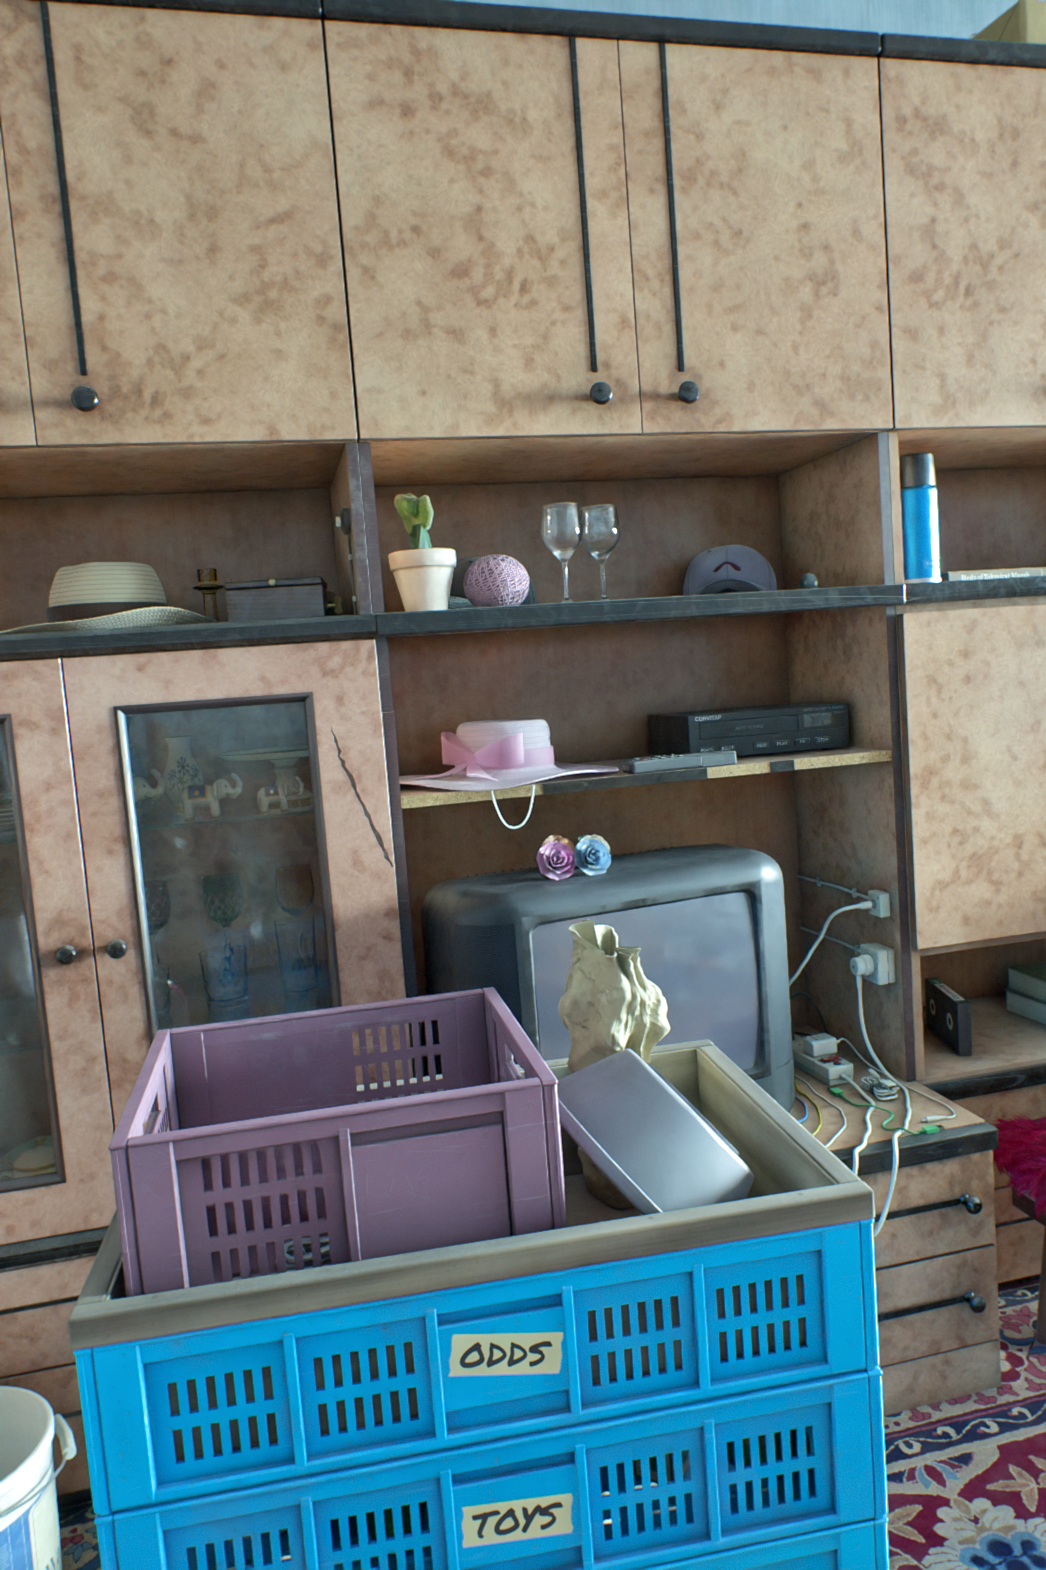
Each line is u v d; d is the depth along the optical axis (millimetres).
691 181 1789
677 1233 861
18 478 1791
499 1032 1092
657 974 1770
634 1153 919
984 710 1990
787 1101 1901
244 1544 933
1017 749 2012
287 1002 2125
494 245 1721
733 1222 868
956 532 2398
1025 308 1951
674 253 1788
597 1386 870
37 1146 1792
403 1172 858
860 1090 1982
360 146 1662
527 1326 849
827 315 1862
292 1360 818
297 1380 820
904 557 2035
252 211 1632
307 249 1655
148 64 1584
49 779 1621
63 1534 1686
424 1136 860
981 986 2496
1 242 1556
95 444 1608
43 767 1618
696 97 1781
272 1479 823
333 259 1665
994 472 2410
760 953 1846
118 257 1593
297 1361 826
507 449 1845
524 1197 878
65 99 1562
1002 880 2025
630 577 2229
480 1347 844
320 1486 830
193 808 1765
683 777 1883
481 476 2065
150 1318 794
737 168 1806
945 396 1926
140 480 1876
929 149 1885
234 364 1642
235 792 1777
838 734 2072
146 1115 913
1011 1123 1996
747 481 2275
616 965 1139
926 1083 2018
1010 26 2046
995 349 1943
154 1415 810
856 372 1883
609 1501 878
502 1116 877
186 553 2022
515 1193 876
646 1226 858
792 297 1845
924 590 1927
